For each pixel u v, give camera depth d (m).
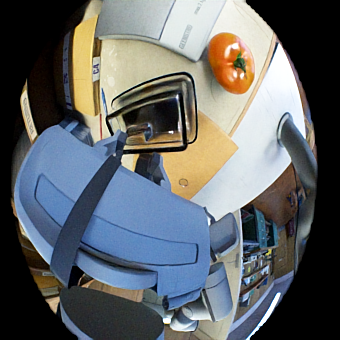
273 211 1.374
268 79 0.085
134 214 0.059
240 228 0.777
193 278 0.055
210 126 0.177
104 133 0.270
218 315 0.075
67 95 0.155
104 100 0.190
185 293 0.059
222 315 0.070
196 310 0.120
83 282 0.294
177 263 0.060
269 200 1.228
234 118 0.146
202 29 0.058
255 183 0.317
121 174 0.067
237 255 0.654
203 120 0.175
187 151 0.234
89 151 0.057
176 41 0.081
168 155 0.259
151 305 2.061
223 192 0.422
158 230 0.064
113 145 0.092
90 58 0.098
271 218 1.592
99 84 0.164
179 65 0.124
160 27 0.064
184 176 0.292
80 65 0.103
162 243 0.063
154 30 0.068
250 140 0.228
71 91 0.148
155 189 0.080
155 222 0.065
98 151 0.064
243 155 0.271
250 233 1.343
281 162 0.185
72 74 0.113
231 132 0.166
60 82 0.119
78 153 0.050
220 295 0.104
